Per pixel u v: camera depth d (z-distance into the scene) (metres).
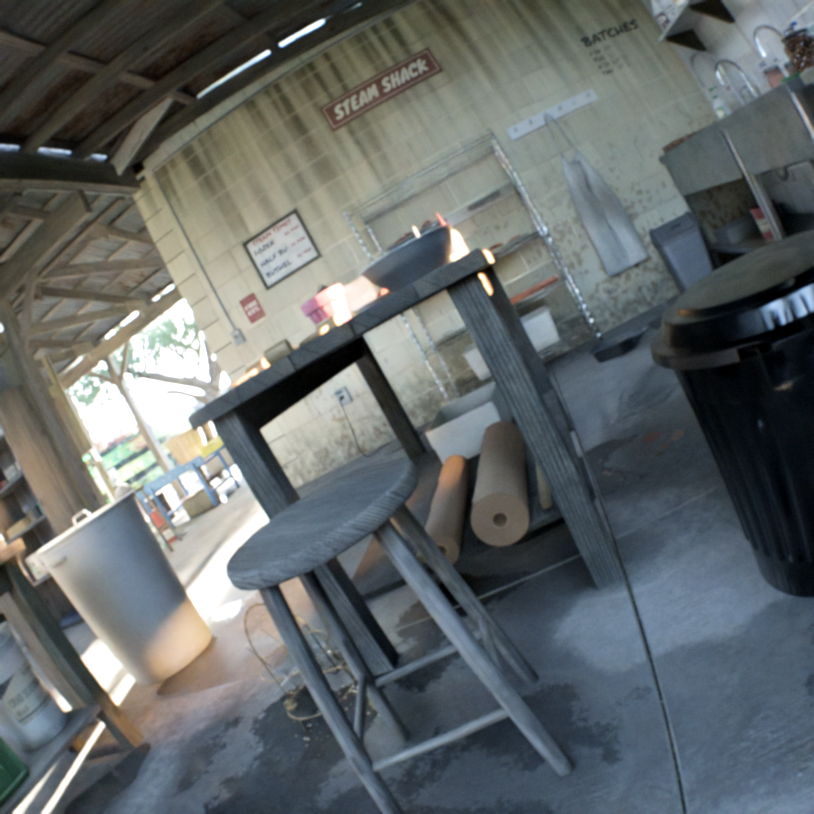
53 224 3.762
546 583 1.497
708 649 0.935
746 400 0.796
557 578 1.491
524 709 0.843
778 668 0.770
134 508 2.265
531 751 0.948
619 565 1.310
